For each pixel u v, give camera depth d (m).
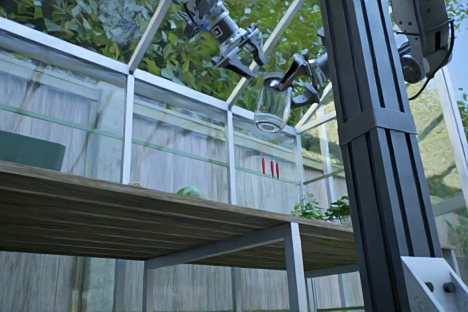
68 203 0.702
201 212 0.790
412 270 0.397
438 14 0.735
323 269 1.722
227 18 0.949
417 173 0.463
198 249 1.129
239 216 0.831
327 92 2.026
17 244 1.012
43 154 0.708
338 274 1.679
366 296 0.442
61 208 0.729
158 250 1.163
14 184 0.602
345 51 0.524
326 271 1.709
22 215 0.763
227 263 1.469
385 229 0.440
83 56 1.456
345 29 0.529
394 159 0.456
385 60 0.508
